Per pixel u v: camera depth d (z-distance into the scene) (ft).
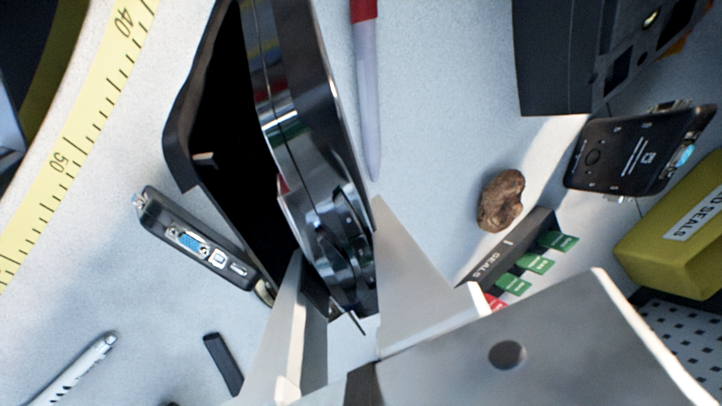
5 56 3.052
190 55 1.008
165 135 0.428
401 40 1.163
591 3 1.096
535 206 1.626
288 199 0.439
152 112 1.029
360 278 0.556
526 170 1.531
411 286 0.384
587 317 0.234
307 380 0.457
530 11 1.207
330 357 1.618
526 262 1.597
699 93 1.663
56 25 3.055
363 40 1.077
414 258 0.408
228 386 1.467
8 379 1.214
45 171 1.013
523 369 0.239
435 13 1.168
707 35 1.555
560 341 0.235
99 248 1.127
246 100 0.555
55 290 1.140
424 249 1.531
